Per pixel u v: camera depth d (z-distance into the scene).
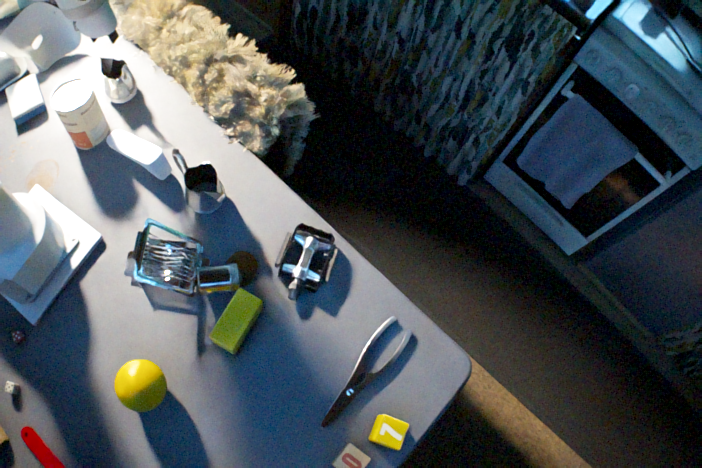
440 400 0.603
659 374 1.515
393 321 0.634
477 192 1.724
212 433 0.525
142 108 0.725
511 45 1.133
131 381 0.469
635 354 1.532
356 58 1.669
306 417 0.559
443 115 1.530
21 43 0.678
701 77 0.960
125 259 0.603
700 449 1.388
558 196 1.393
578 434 1.347
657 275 1.334
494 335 1.460
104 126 0.667
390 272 1.492
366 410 0.578
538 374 1.424
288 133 0.806
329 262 0.643
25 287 0.506
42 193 0.605
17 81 0.701
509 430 1.323
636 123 1.078
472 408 1.337
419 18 1.310
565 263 1.660
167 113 0.730
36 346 0.517
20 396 0.481
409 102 1.593
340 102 1.788
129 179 0.660
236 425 0.536
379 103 1.729
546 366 1.443
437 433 1.282
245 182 0.699
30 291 0.520
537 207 1.560
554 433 1.341
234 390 0.557
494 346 1.442
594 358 1.491
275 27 1.804
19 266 0.480
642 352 1.548
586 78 1.111
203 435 0.521
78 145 0.657
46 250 0.523
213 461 0.509
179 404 0.533
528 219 1.718
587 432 1.355
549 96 1.243
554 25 1.009
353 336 0.622
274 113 0.693
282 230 0.674
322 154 1.653
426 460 1.238
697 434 1.417
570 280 1.629
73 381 0.511
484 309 1.497
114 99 0.716
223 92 0.710
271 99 0.697
